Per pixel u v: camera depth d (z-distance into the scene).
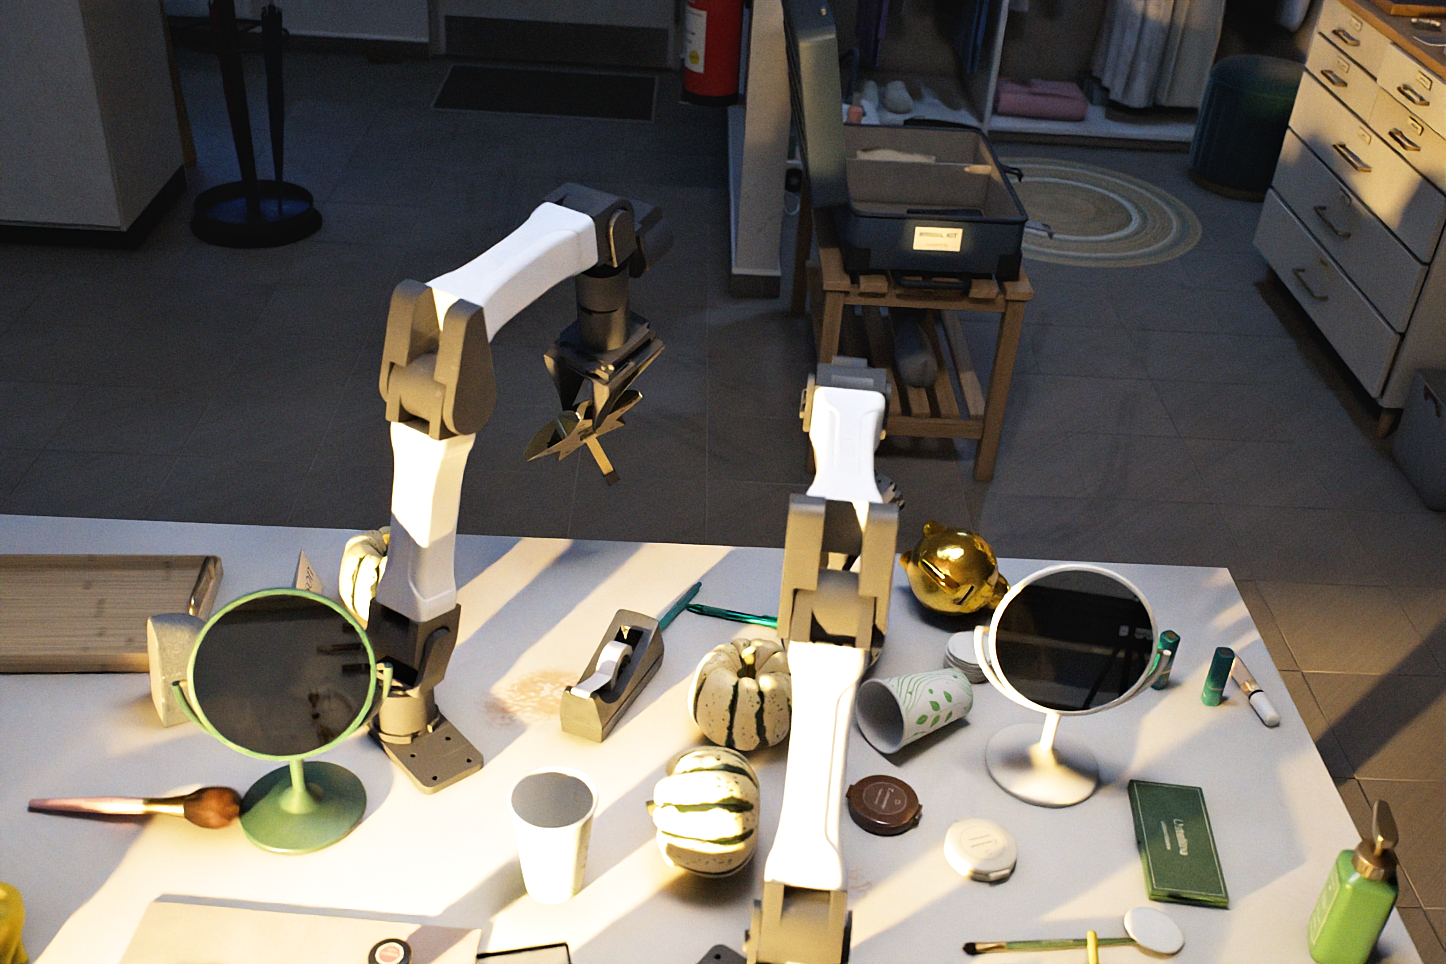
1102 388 3.807
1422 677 2.883
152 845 1.343
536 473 3.289
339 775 1.419
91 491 3.117
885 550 1.167
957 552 1.647
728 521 3.179
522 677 1.571
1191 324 4.167
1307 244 4.004
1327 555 3.223
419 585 1.387
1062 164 5.192
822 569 1.203
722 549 1.793
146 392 3.472
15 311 3.768
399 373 1.323
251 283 3.991
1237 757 1.539
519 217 4.488
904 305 3.132
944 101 5.493
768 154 3.900
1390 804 2.575
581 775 1.303
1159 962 1.306
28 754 1.429
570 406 1.630
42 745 1.440
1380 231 3.600
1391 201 3.551
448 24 5.682
